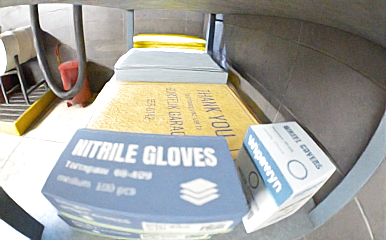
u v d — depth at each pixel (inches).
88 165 6.21
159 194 5.42
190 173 6.33
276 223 7.56
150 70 25.02
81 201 4.70
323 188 8.93
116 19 52.50
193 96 19.66
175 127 14.30
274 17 16.58
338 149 8.17
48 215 7.08
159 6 26.45
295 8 7.34
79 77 48.01
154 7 29.09
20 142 36.27
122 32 55.33
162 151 7.35
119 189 5.44
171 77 25.85
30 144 36.63
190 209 4.93
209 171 6.43
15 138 37.14
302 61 12.94
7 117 38.52
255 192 7.46
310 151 6.64
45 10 45.71
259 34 20.97
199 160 6.96
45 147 36.98
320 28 9.50
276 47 17.30
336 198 5.31
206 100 18.95
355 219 3.99
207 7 21.82
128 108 16.60
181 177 6.14
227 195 5.39
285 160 6.28
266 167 6.83
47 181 5.04
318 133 10.87
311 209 7.68
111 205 4.81
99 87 66.50
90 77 63.80
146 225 5.14
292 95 14.98
